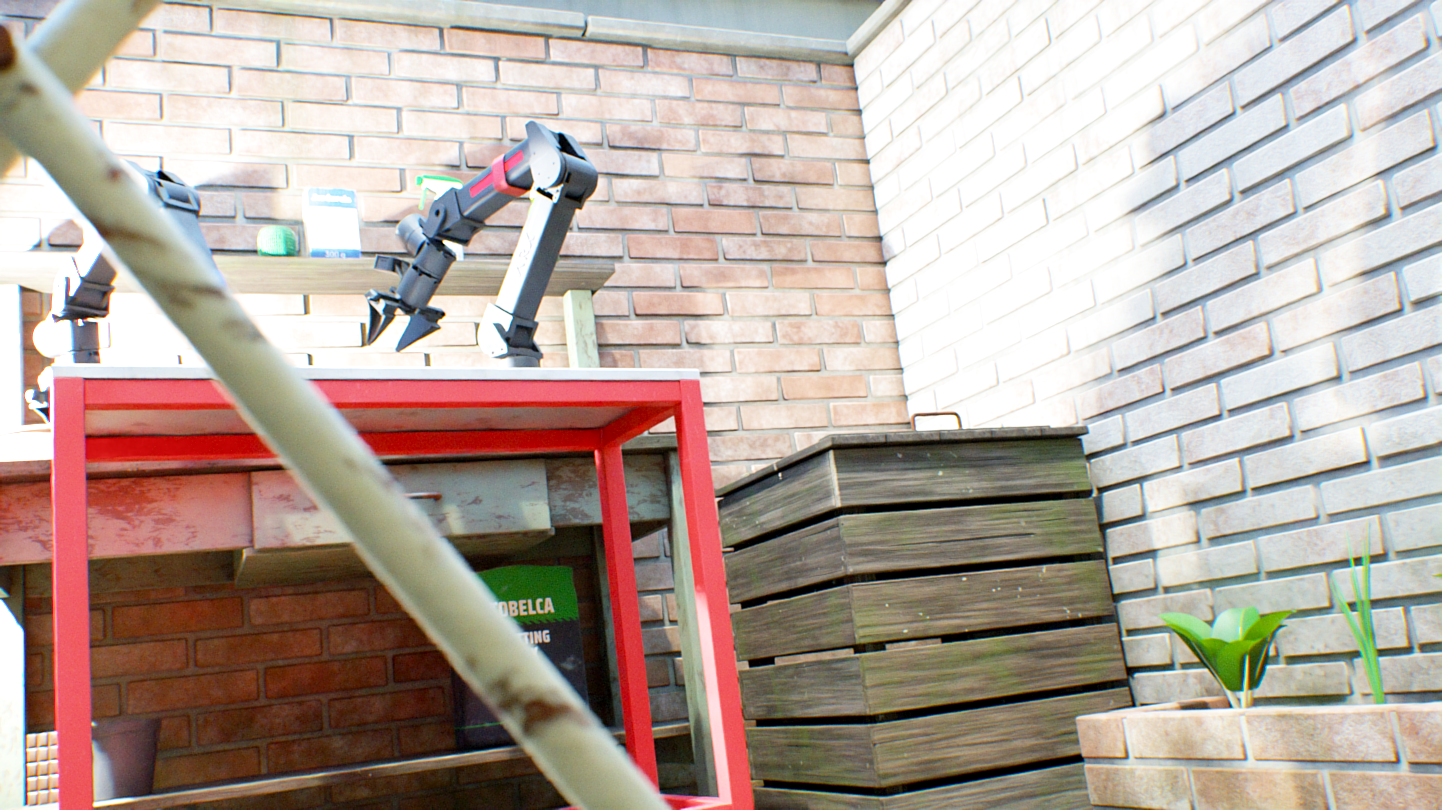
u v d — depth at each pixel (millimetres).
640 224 2979
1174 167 2291
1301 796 1717
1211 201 2211
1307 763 1712
